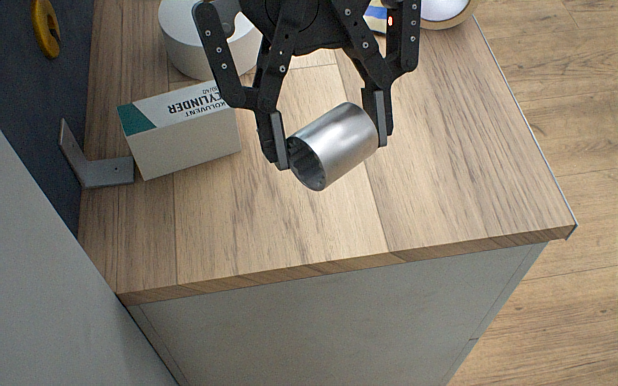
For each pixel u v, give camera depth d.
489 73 0.599
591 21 1.639
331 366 0.721
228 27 0.310
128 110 0.483
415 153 0.539
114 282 0.462
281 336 0.602
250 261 0.473
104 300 0.427
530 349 1.097
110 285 0.461
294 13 0.311
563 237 0.514
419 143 0.546
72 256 0.370
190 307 0.502
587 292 1.164
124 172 0.519
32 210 0.316
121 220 0.495
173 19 0.568
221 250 0.479
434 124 0.559
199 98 0.492
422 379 0.852
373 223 0.495
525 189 0.516
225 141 0.519
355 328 0.621
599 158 1.358
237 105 0.326
